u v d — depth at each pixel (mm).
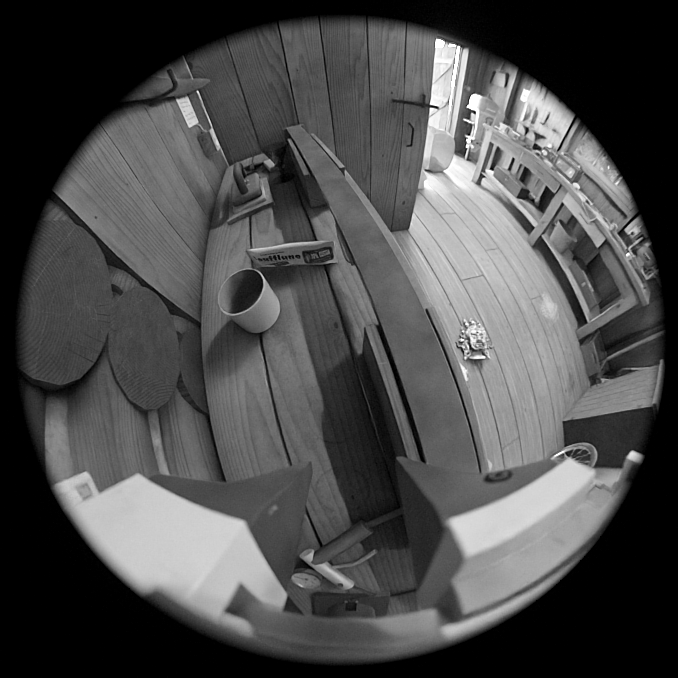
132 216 170
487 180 1781
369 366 294
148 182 188
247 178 469
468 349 1122
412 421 210
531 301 1200
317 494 266
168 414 252
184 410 280
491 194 1657
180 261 331
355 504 257
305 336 347
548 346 1076
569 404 900
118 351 154
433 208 1537
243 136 539
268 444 294
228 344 352
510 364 1077
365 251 267
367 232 278
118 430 123
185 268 349
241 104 369
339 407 308
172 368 262
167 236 283
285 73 278
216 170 537
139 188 168
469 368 1099
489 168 1672
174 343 282
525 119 590
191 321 366
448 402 200
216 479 271
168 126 173
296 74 295
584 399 805
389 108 530
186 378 292
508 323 1163
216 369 339
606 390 568
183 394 287
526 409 969
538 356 1066
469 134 1617
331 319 353
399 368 216
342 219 291
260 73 244
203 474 251
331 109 521
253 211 459
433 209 1532
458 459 179
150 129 121
